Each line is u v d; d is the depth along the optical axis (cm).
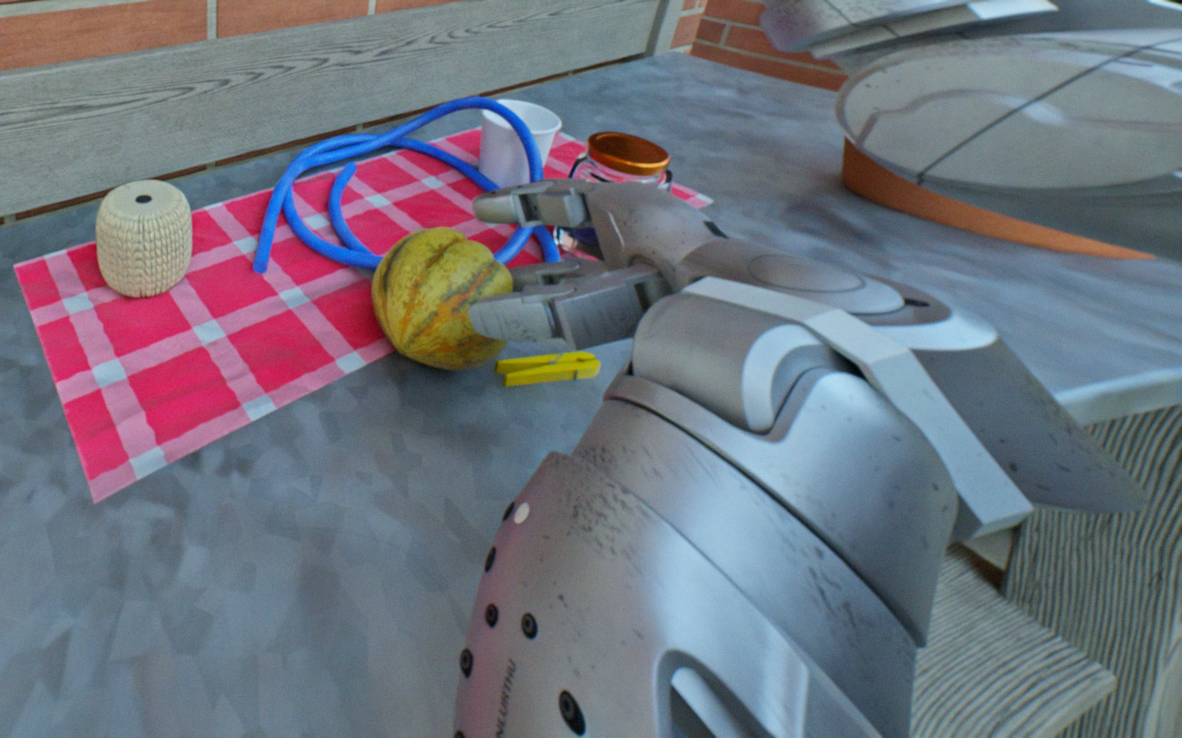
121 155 65.0
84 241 57.7
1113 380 53.8
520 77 95.7
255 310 50.2
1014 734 89.2
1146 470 89.0
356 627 32.1
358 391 43.7
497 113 65.3
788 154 78.5
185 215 50.7
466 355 41.7
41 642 31.7
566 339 33.3
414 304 42.4
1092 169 29.5
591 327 33.0
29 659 31.3
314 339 47.7
